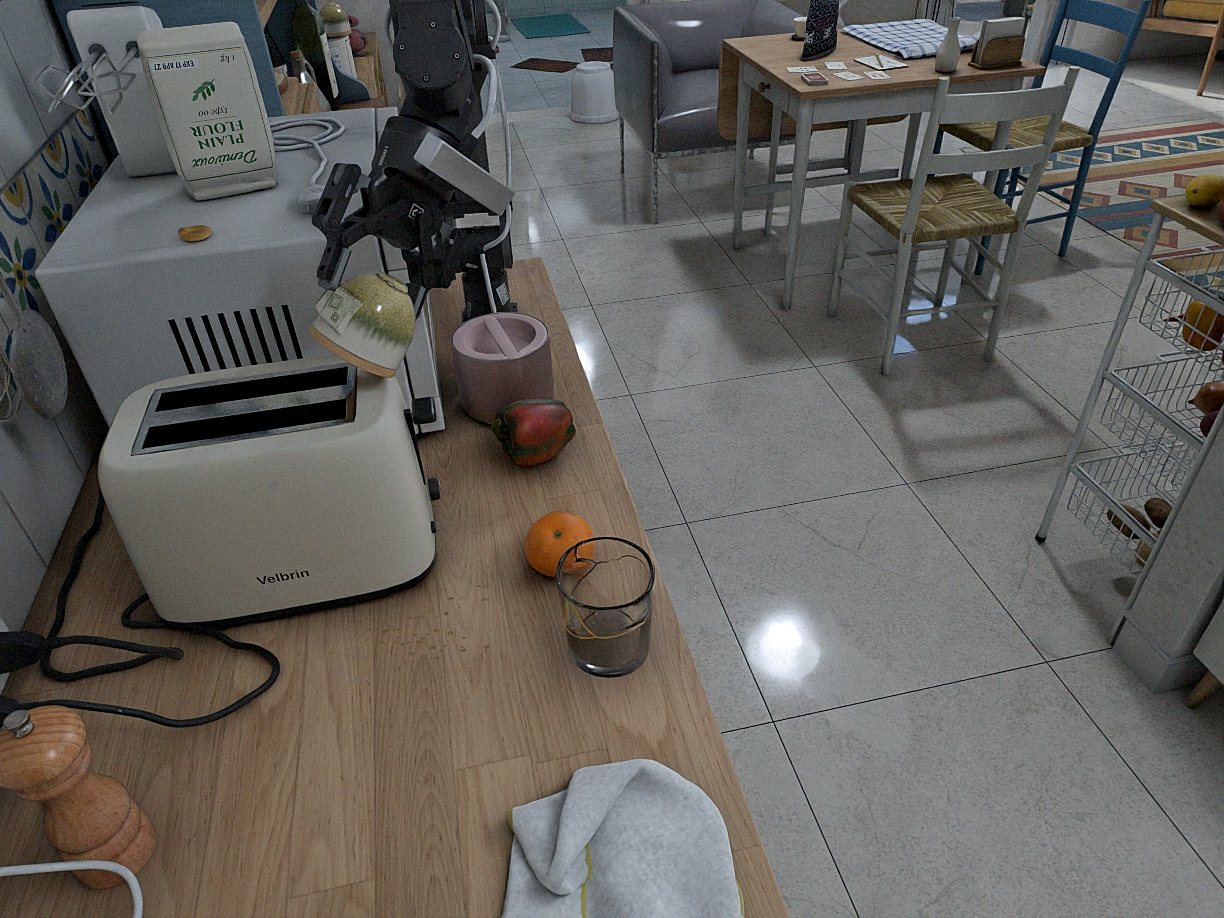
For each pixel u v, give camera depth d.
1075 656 1.794
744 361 2.758
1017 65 2.654
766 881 0.608
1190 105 4.678
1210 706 1.688
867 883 1.440
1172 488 2.201
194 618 0.795
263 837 0.647
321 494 0.743
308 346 0.928
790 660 1.812
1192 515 1.559
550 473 0.981
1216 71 5.179
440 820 0.653
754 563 2.041
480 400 1.033
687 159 4.275
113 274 0.839
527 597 0.831
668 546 2.097
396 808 0.662
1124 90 4.938
